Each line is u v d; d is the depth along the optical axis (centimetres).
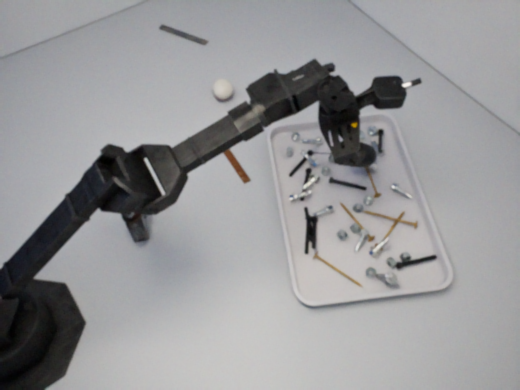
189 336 90.8
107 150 72.0
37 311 85.4
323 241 100.4
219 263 98.3
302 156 111.8
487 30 108.2
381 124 116.5
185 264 98.3
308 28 134.6
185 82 124.6
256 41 132.2
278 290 95.1
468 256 98.6
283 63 127.8
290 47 130.8
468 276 96.4
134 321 92.5
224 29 134.8
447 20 115.4
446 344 89.8
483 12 106.9
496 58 109.6
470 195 106.0
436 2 115.6
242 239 101.0
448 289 95.1
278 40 132.3
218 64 127.8
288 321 92.0
